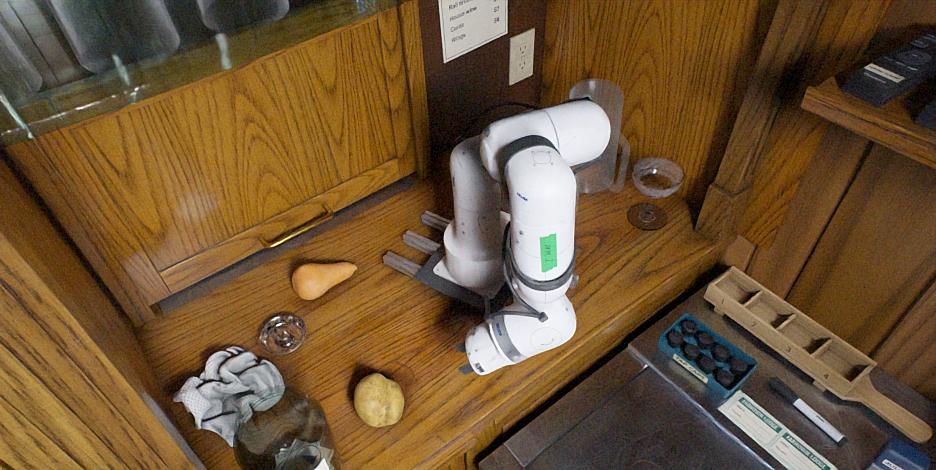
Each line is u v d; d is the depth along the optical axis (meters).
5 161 0.849
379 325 1.117
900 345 1.105
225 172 1.085
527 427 1.096
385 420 0.961
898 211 0.996
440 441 0.965
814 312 1.213
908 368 1.114
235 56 0.974
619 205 1.304
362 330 1.111
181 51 0.928
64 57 0.865
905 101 0.750
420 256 1.226
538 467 1.051
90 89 0.877
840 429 1.068
